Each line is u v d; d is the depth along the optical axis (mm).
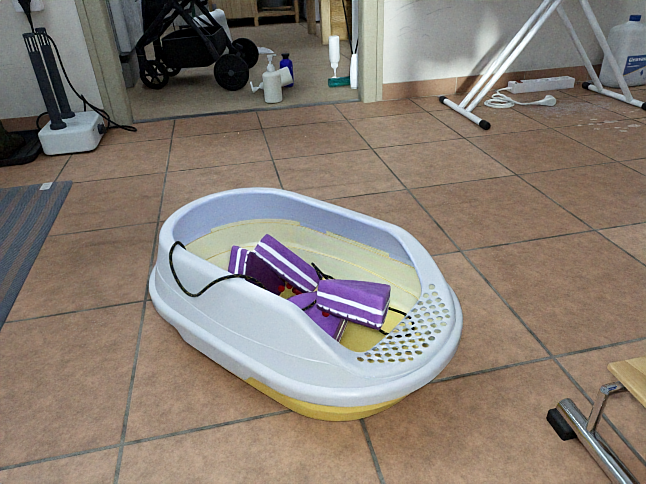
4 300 952
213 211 960
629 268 979
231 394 737
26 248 1123
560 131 1689
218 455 648
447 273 987
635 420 671
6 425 702
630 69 2102
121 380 769
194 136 1784
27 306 943
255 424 689
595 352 784
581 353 783
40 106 1827
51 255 1102
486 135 1681
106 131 1875
